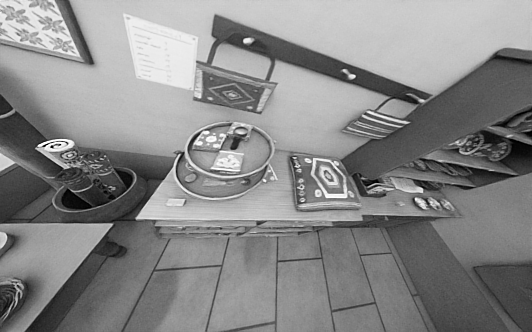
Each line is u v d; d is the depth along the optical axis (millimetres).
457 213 1253
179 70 625
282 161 1032
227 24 500
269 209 749
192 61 600
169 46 555
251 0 472
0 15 459
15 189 896
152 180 1345
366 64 652
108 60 581
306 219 769
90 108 743
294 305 1025
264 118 861
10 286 430
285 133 973
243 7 484
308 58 599
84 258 510
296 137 1011
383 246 1555
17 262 464
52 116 766
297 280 1130
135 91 687
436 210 1198
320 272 1214
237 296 974
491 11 530
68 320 740
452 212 1242
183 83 669
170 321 827
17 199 925
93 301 800
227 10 487
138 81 652
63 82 636
